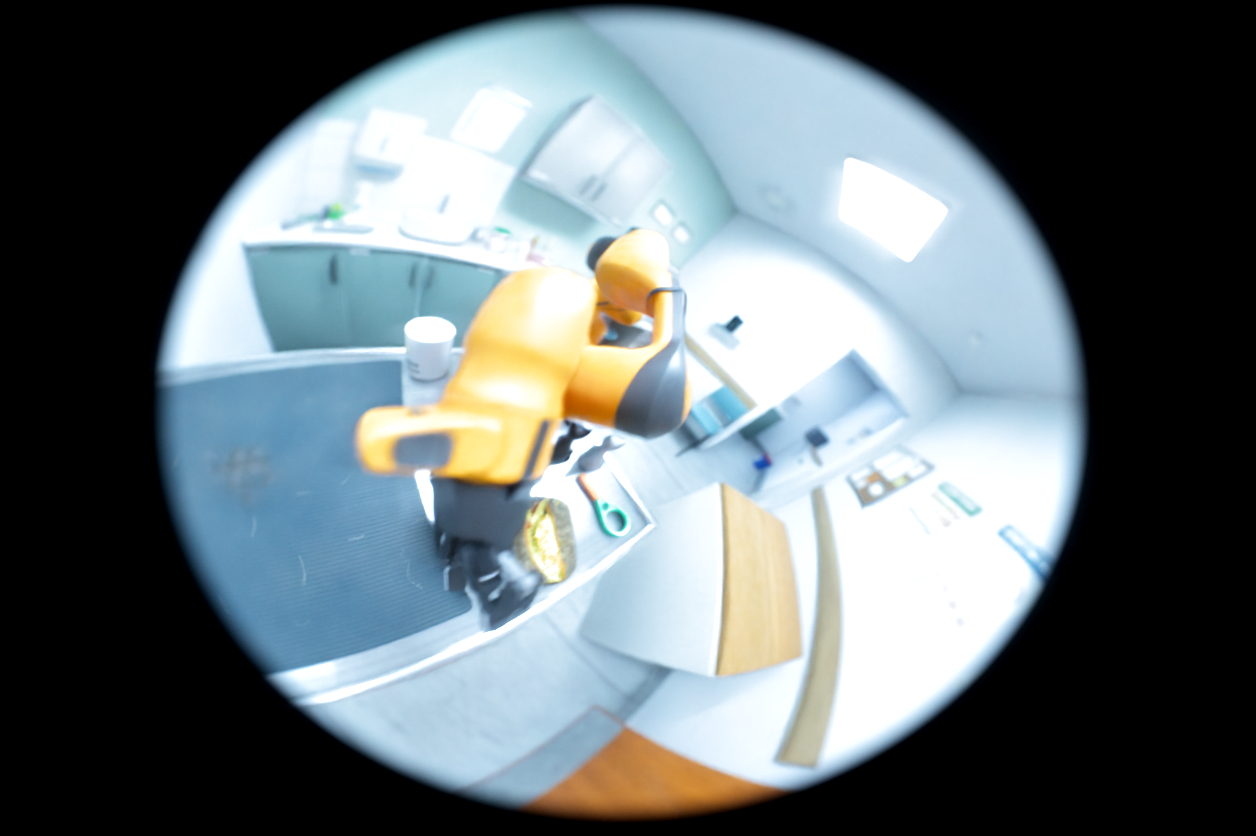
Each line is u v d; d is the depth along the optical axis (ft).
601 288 0.973
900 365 3.544
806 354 5.448
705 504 2.659
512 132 1.496
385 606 0.332
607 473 1.478
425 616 0.399
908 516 1.888
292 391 0.452
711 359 7.477
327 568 0.270
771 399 6.353
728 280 6.531
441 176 1.725
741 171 3.079
